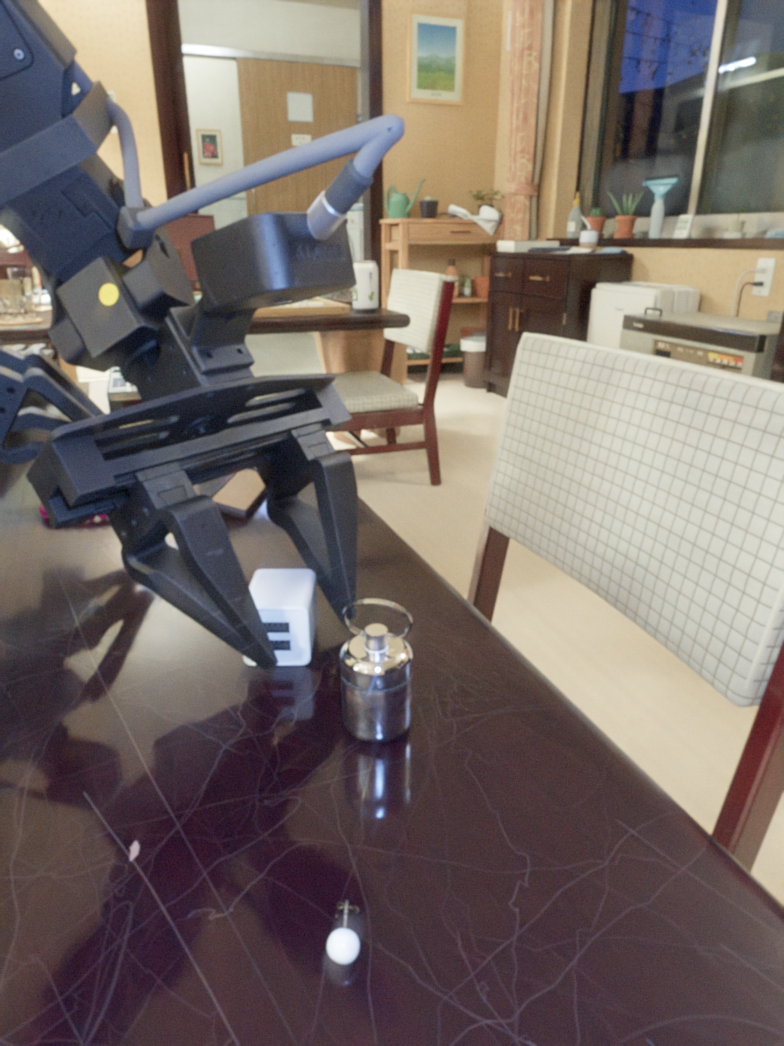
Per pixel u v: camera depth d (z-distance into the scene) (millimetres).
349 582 329
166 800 237
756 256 2405
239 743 264
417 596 373
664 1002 175
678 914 197
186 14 5034
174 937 191
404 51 3560
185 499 276
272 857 216
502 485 828
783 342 1885
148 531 277
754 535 512
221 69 6114
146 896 203
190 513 266
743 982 179
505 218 3606
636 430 634
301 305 1736
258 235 232
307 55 5349
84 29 3078
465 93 3737
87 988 178
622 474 649
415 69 3594
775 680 509
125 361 305
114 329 287
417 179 3808
